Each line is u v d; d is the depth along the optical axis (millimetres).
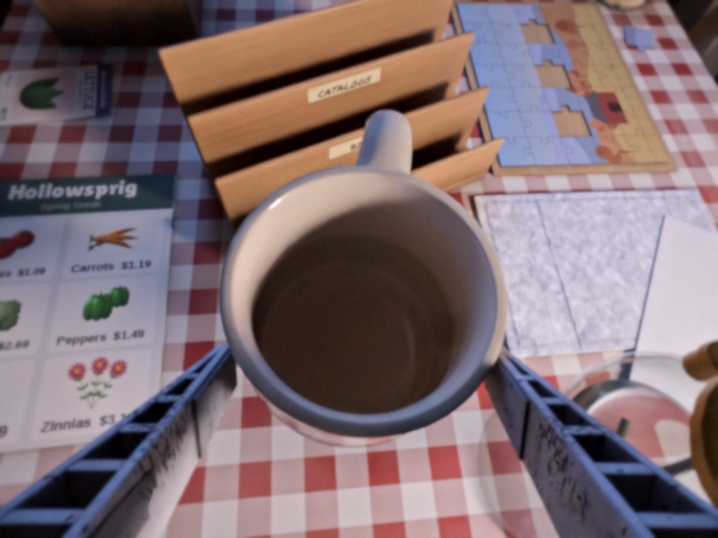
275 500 324
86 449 83
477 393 369
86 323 368
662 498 76
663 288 419
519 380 112
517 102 517
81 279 384
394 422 110
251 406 351
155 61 512
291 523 318
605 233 445
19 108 464
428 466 341
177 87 345
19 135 452
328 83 360
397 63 379
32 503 71
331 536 316
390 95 410
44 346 357
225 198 357
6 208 410
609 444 88
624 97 533
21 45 507
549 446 93
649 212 460
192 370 117
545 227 443
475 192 461
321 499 326
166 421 92
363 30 384
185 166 450
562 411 101
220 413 122
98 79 490
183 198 433
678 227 452
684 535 66
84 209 415
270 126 370
